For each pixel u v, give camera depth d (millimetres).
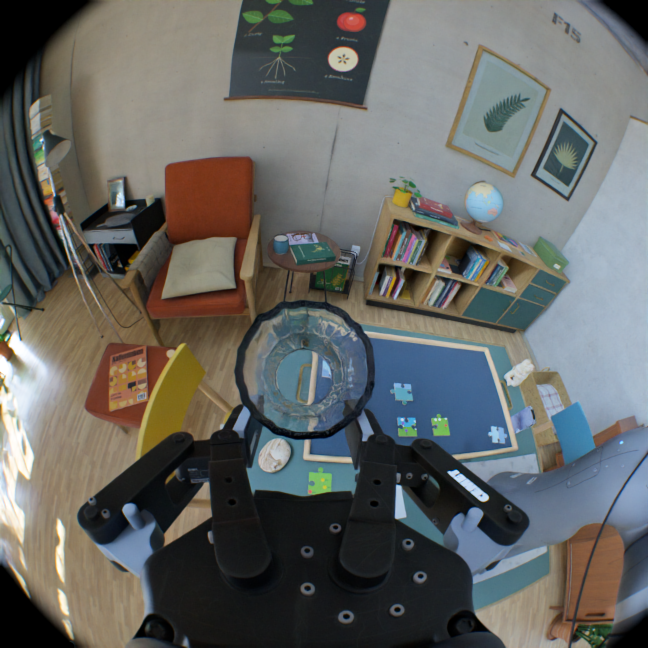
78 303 1288
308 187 1446
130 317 1358
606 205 1013
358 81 898
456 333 1867
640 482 109
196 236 1264
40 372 833
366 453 86
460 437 552
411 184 1218
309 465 463
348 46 721
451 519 65
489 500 58
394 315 1856
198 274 1039
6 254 623
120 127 869
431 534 392
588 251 1273
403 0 441
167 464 61
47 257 1151
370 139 1185
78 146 815
